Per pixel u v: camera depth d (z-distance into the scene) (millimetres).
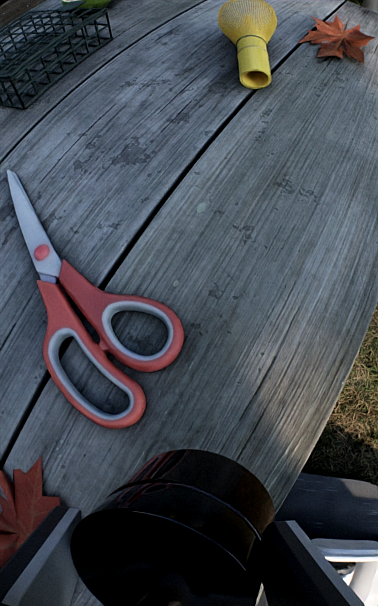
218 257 215
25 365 197
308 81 267
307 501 682
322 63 279
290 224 221
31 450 183
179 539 66
